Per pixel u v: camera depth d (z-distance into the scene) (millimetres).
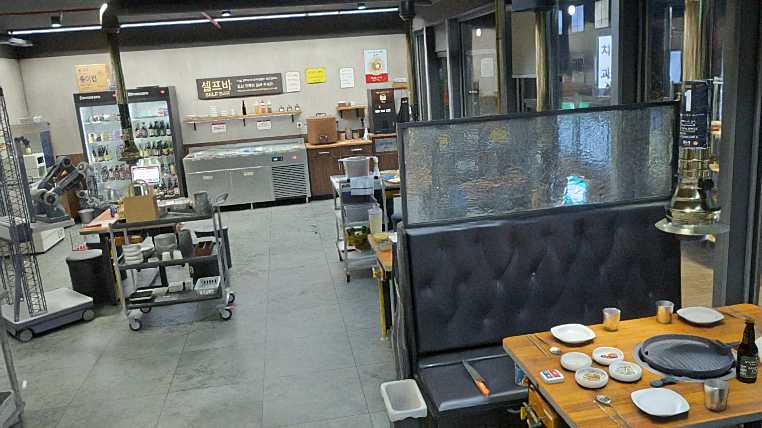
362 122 10144
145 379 4132
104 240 5483
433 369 3048
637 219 3264
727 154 3018
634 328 2675
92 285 5638
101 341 4819
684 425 1956
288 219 8578
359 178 5484
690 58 2103
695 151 2157
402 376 3231
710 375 2229
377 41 9934
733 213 3085
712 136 5740
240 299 5538
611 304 3305
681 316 2761
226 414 3621
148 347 4644
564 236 3210
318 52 9820
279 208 9360
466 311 3175
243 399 3779
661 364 2331
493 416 2808
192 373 4171
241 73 9695
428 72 8884
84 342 4823
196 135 9781
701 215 2164
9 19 7296
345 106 9891
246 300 5501
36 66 9191
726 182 3046
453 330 3188
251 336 4712
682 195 2206
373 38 9913
